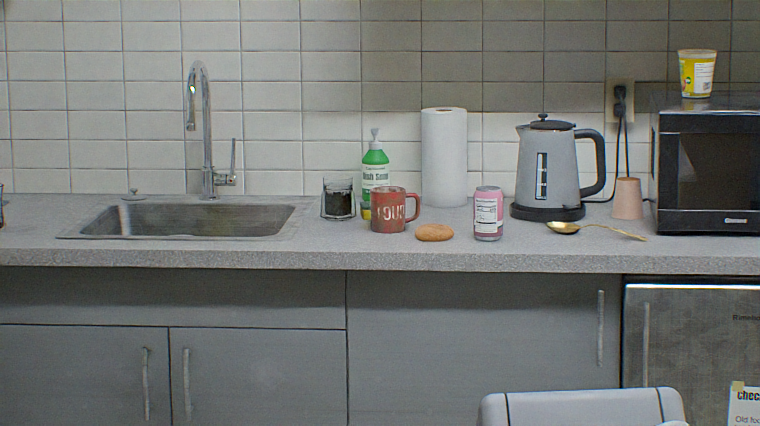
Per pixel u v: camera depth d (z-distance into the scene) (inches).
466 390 147.89
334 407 149.36
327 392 149.14
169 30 166.73
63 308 149.85
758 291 142.05
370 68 165.62
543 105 164.77
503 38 163.80
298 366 148.89
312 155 167.96
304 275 147.13
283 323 148.21
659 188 148.23
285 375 149.18
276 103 167.22
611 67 163.39
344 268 145.03
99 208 163.28
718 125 146.62
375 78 165.78
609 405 113.50
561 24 163.00
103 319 149.71
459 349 147.19
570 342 146.12
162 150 169.30
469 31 163.97
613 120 163.28
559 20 162.94
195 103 157.85
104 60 167.97
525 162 156.12
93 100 168.91
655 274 145.59
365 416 149.26
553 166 155.03
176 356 149.77
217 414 150.53
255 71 166.76
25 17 167.83
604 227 148.84
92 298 149.40
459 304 146.36
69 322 150.07
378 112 166.45
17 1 167.57
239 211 165.20
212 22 166.16
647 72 163.16
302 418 149.85
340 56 165.66
